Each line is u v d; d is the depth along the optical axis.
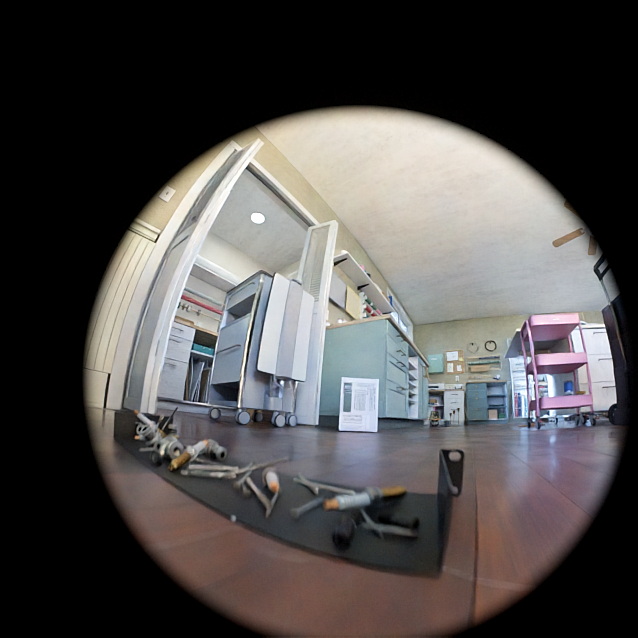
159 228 0.731
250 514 0.113
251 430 0.748
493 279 3.338
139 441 0.227
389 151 1.459
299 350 1.245
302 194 1.773
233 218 2.240
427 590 0.058
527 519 0.102
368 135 1.296
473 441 0.653
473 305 4.344
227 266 2.726
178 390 1.721
